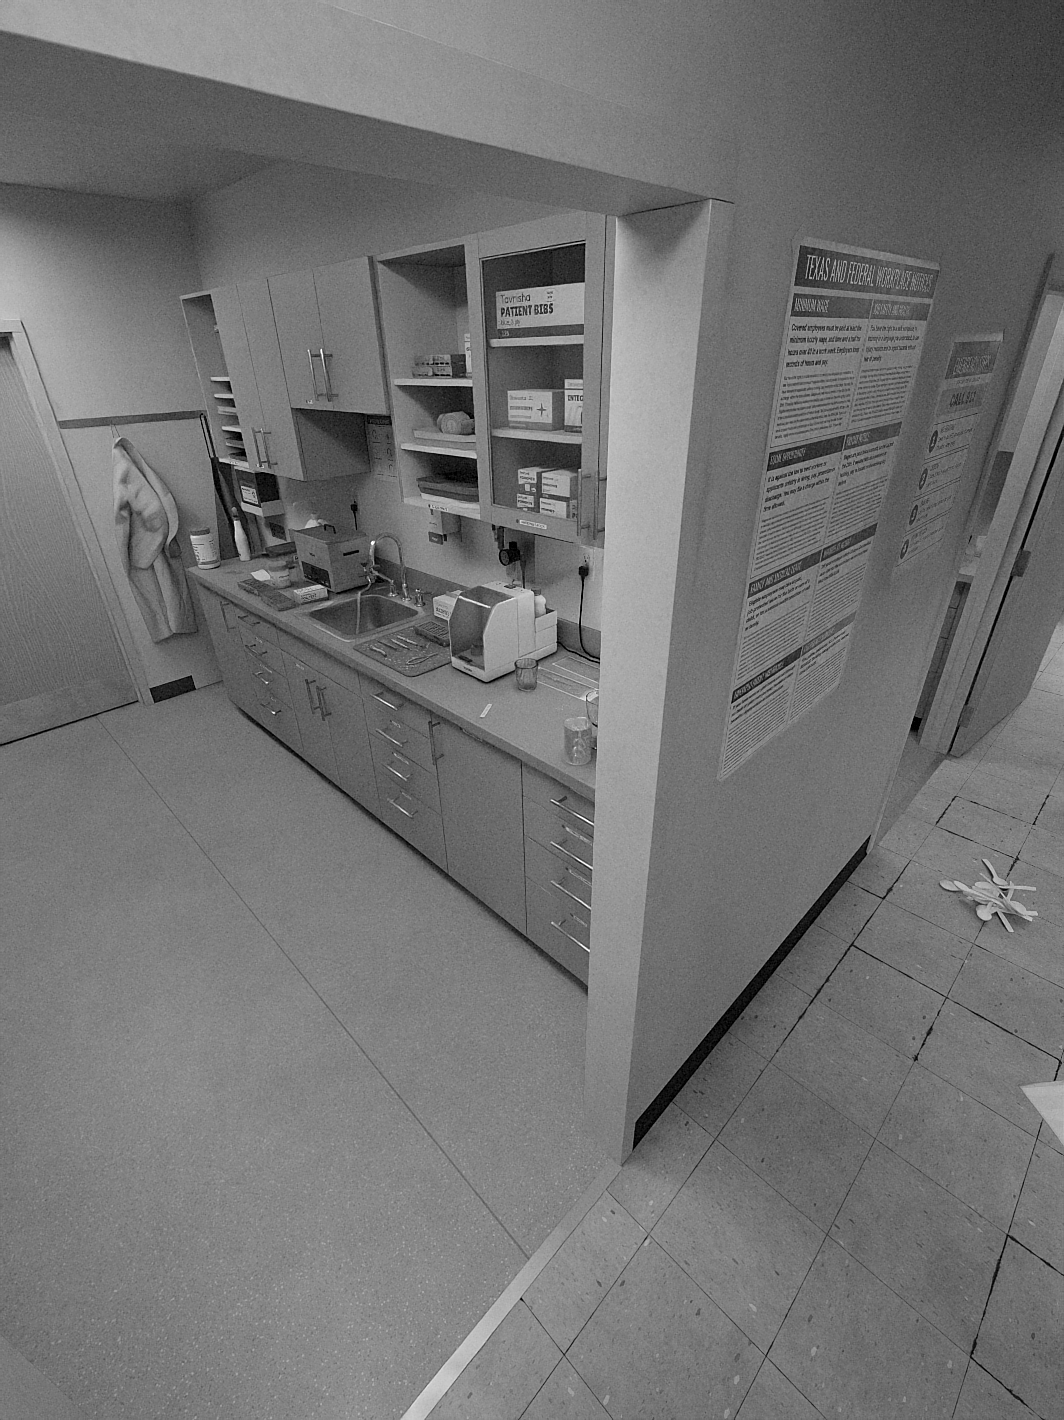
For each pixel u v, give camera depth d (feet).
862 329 3.538
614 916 4.282
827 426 3.633
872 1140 5.664
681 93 2.086
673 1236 5.087
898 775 10.425
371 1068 6.348
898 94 3.001
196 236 11.000
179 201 10.663
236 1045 6.595
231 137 1.533
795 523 3.764
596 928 4.487
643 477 2.908
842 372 3.541
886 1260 4.922
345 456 9.349
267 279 7.894
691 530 2.934
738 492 3.192
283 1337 4.618
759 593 3.741
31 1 1.032
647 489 2.916
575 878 6.175
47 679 12.060
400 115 1.476
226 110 1.367
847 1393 4.303
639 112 1.946
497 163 1.803
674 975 4.961
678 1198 5.314
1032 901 8.024
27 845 9.427
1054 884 8.265
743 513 3.299
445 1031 6.675
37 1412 2.285
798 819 5.945
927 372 4.451
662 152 2.062
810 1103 5.953
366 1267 4.961
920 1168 5.463
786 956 7.389
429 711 7.059
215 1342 4.603
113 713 12.921
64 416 10.730
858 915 7.896
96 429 11.090
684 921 4.714
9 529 10.938
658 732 3.402
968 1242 5.007
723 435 2.928
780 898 6.452
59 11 1.057
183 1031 6.748
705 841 4.471
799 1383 4.350
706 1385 4.353
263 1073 6.330
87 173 8.956
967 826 9.291
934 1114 5.842
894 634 6.138
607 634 3.413
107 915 8.193
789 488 3.560
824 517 4.031
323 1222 5.227
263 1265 4.988
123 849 9.298
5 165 8.507
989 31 3.422
